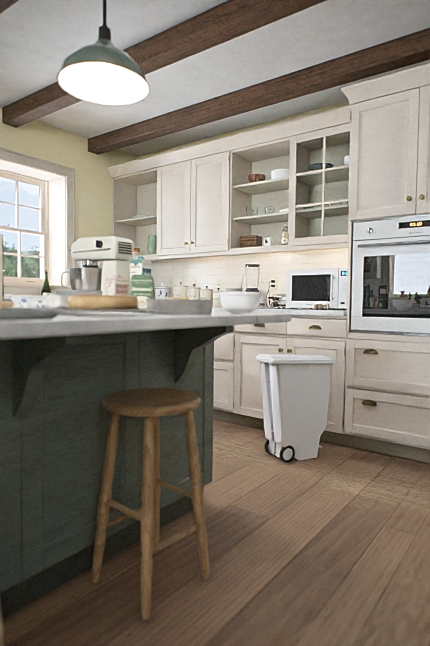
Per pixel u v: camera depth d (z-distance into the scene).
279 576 1.572
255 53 2.855
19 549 1.356
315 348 3.059
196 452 1.526
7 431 1.312
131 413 1.362
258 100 3.245
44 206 4.403
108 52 1.605
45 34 2.679
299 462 2.703
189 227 4.034
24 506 1.364
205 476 2.099
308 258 3.726
